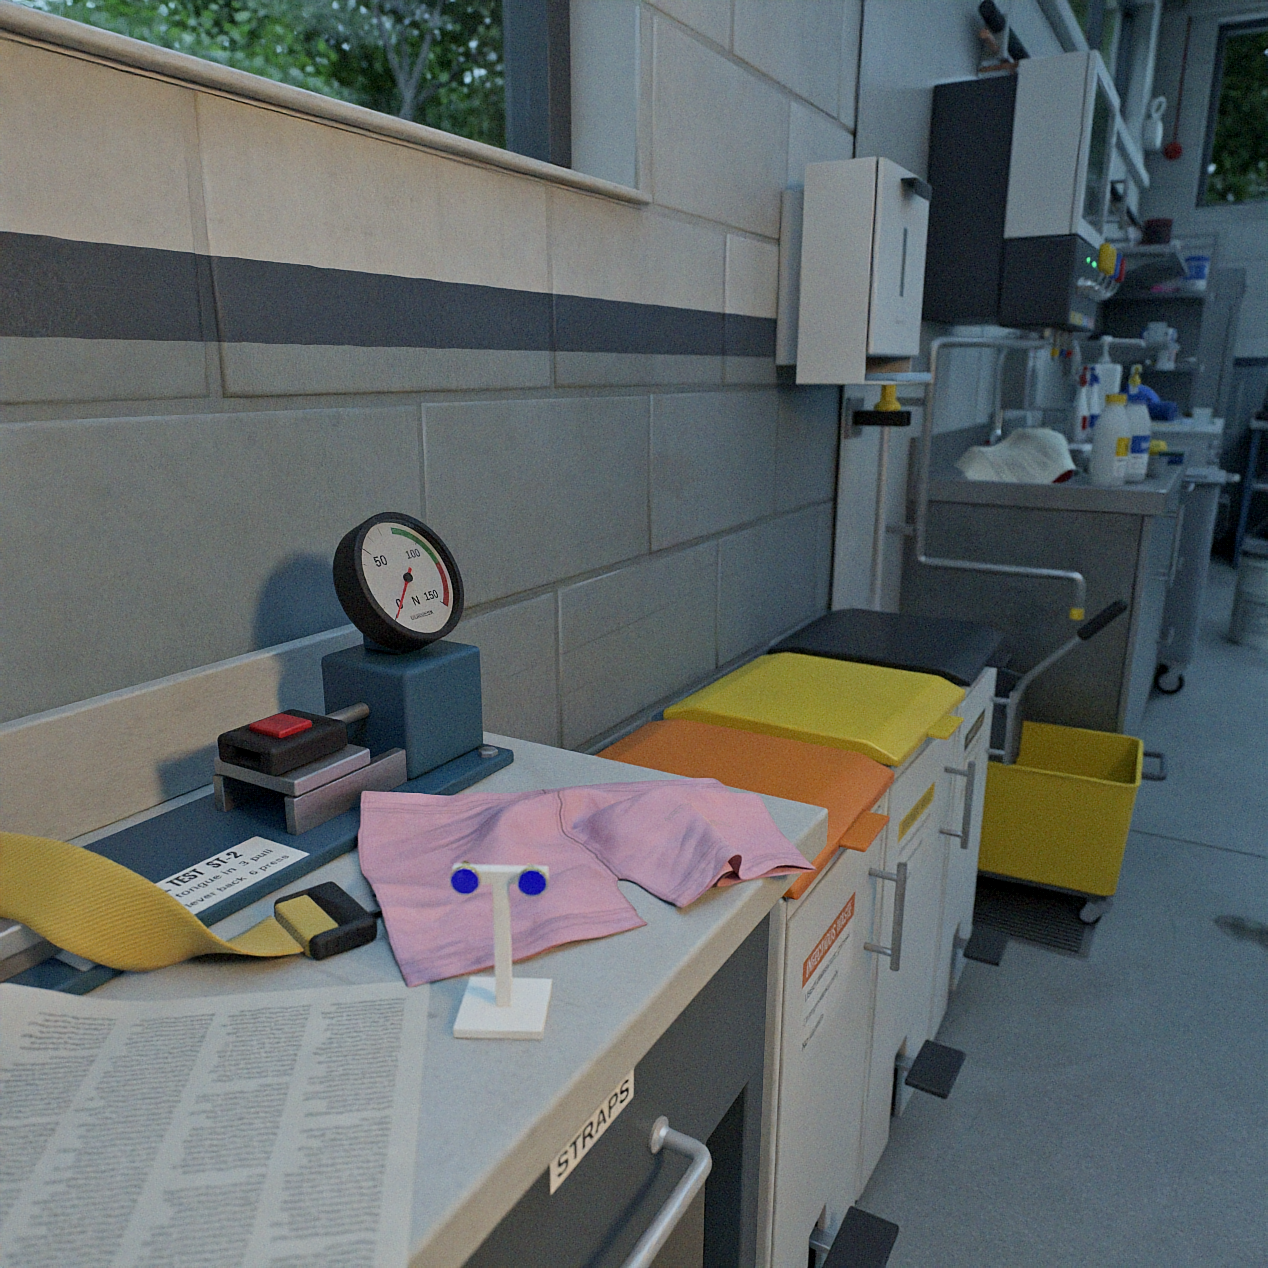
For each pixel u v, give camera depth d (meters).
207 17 7.255
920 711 1.398
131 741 0.716
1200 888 2.312
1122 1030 1.814
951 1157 1.521
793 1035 1.019
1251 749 3.160
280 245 0.799
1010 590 2.383
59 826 0.678
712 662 1.619
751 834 0.689
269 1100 0.443
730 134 1.437
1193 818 2.673
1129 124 5.832
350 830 0.675
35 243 0.639
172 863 0.630
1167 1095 1.652
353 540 0.738
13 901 0.513
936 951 1.692
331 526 0.883
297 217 0.809
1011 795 2.133
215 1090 0.449
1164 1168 1.501
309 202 0.818
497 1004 0.501
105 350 0.688
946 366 2.630
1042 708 2.405
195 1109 0.437
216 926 0.582
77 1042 0.479
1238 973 1.986
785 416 1.750
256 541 0.815
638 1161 0.577
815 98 1.683
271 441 0.816
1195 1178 1.482
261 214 0.780
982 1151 1.532
